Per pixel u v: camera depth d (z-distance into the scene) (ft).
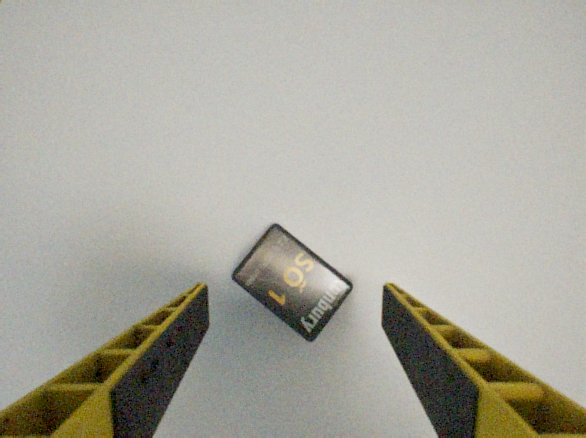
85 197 0.575
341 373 0.544
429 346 0.281
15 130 0.589
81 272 0.556
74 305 0.548
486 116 0.618
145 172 0.584
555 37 0.646
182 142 0.594
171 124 0.599
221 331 0.548
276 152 0.596
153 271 0.560
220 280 0.560
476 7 0.651
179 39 0.624
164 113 0.602
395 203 0.589
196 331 0.380
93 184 0.579
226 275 0.562
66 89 0.603
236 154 0.594
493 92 0.625
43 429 0.206
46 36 0.617
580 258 0.583
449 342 0.297
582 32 0.649
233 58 0.621
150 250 0.565
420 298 0.565
